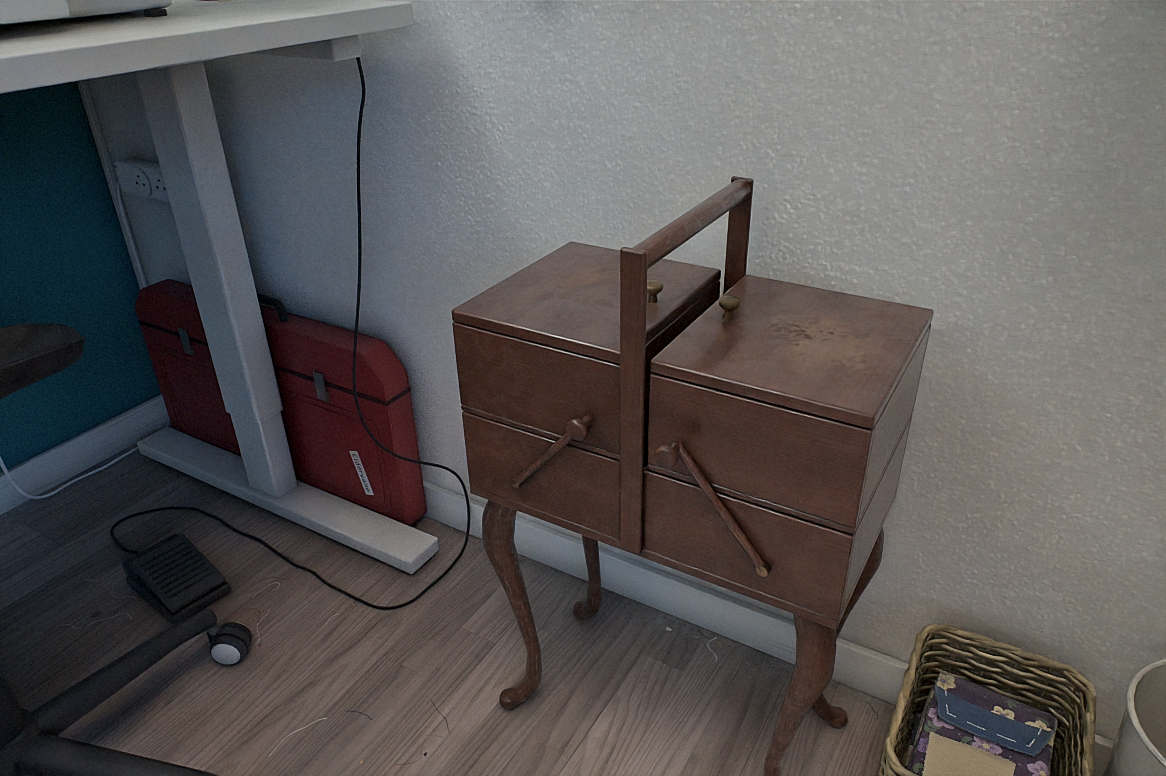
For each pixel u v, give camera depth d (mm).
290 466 1463
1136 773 759
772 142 868
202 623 1130
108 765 901
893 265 859
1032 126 741
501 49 986
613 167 978
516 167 1049
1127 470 828
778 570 748
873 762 1027
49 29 781
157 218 1506
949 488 936
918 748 884
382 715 1100
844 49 793
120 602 1291
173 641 1087
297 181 1271
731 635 1199
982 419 882
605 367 748
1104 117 711
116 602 1291
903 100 786
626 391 737
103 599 1297
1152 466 814
